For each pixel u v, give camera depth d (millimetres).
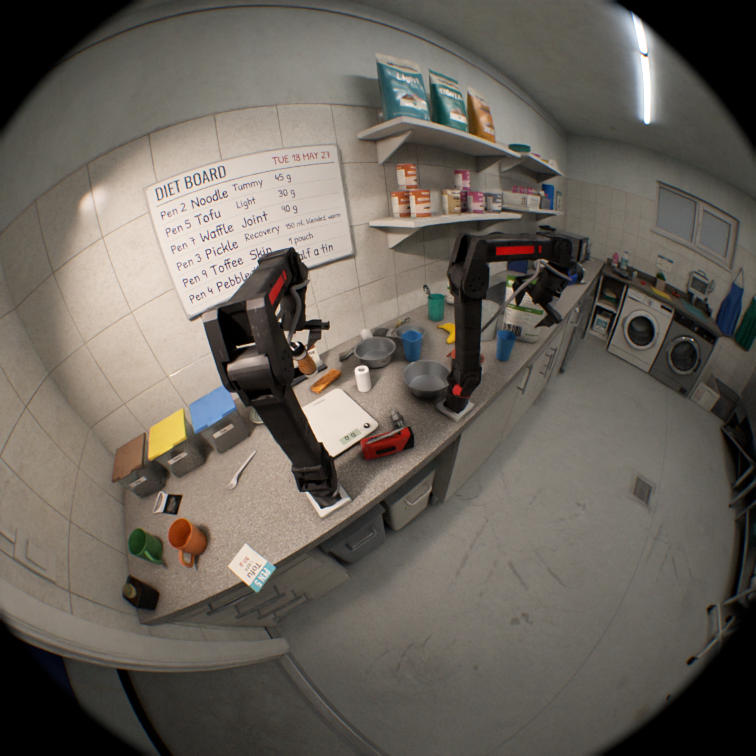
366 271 987
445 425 672
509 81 787
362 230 883
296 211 691
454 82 568
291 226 708
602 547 834
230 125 420
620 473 1135
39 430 250
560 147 1531
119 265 431
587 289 1433
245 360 280
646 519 810
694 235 880
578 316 1624
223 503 539
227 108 377
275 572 520
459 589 925
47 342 321
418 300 1254
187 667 239
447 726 304
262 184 580
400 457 613
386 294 1108
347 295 987
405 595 947
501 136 1028
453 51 520
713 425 939
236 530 481
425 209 757
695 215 742
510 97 876
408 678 580
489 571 965
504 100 871
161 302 568
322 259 833
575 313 1486
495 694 405
